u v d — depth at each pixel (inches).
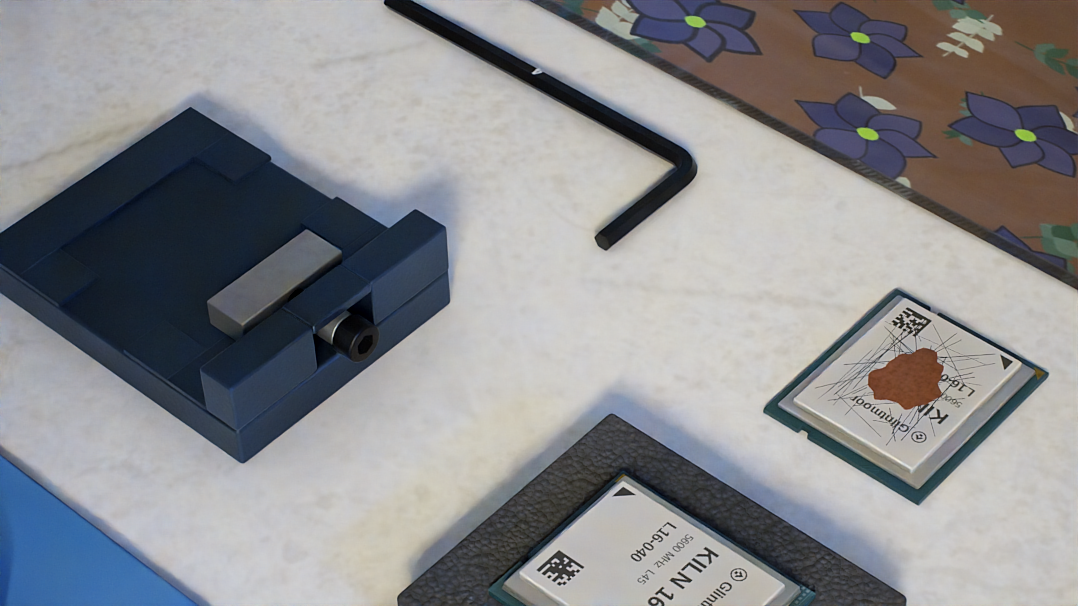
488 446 18.55
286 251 19.14
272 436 18.57
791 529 17.28
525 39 22.14
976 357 18.88
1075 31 21.99
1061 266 19.78
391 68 21.88
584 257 20.04
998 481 18.19
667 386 18.97
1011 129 21.03
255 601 17.52
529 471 18.36
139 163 20.34
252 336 18.24
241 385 17.93
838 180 20.66
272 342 18.19
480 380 19.06
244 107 21.53
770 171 20.76
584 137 21.14
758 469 18.33
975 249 20.01
